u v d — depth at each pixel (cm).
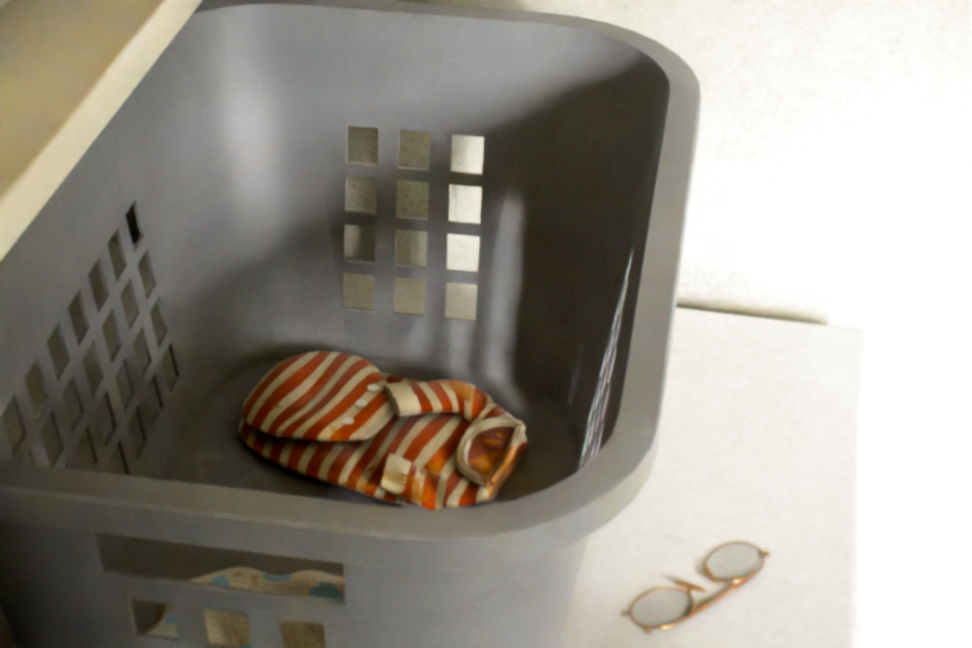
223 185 129.6
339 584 106.8
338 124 129.5
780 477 123.2
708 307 145.2
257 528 82.2
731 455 125.2
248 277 131.7
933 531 149.2
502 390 130.8
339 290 132.9
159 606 112.4
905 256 139.8
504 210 129.0
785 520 119.5
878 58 133.8
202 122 128.0
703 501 121.1
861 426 127.9
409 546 81.2
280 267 132.4
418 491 118.3
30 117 69.0
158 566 115.5
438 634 87.3
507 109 127.0
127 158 120.2
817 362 134.2
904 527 149.6
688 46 136.6
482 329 131.7
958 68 132.9
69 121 69.0
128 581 88.4
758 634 110.7
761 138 138.4
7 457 101.8
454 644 87.9
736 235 142.1
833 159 137.8
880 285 141.2
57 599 90.3
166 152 125.8
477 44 126.2
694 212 142.1
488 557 81.5
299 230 131.9
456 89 127.3
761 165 139.3
